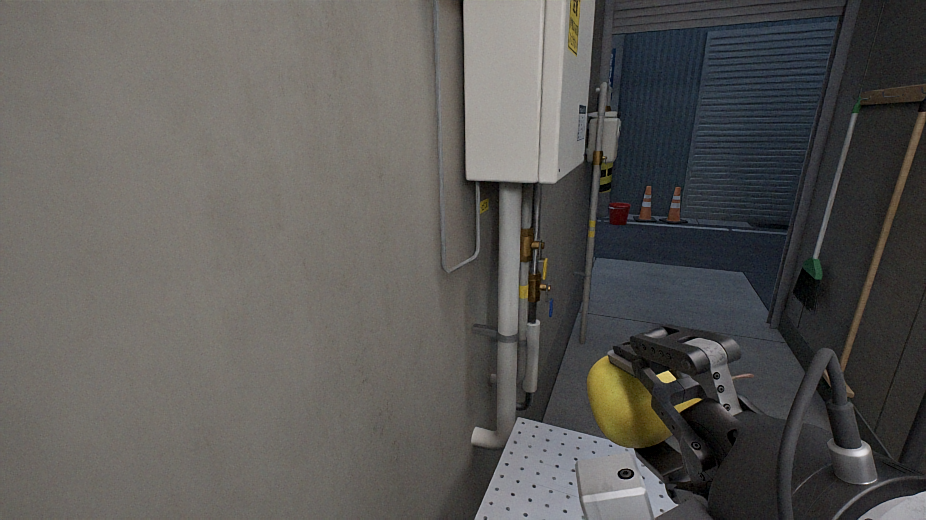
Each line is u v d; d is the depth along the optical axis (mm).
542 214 1429
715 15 2379
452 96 661
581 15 706
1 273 204
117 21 237
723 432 188
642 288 3368
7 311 207
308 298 405
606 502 155
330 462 466
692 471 226
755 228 5125
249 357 347
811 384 132
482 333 862
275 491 391
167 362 284
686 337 217
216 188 304
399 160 534
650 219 5567
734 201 5423
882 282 1673
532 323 1061
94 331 243
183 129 278
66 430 235
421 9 545
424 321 652
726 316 2874
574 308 2745
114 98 240
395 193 533
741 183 5330
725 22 2378
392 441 596
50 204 218
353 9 422
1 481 212
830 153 2253
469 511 990
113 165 243
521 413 1453
